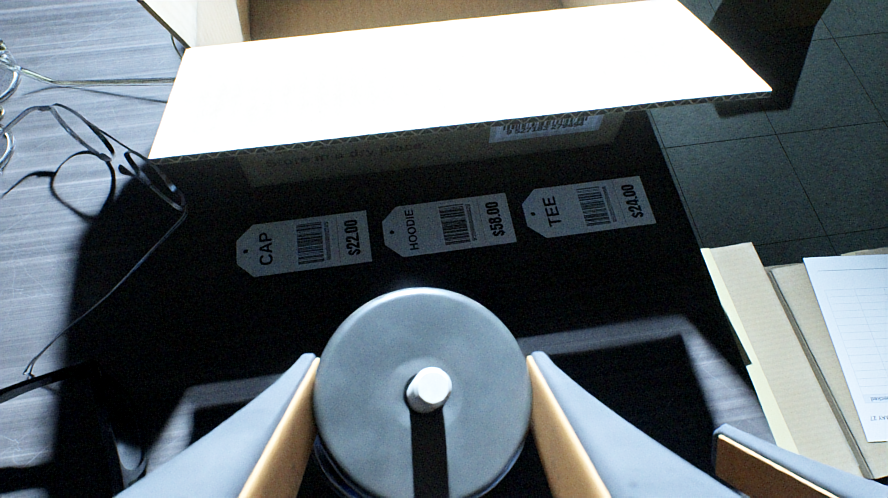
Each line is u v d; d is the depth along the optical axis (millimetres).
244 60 307
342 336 140
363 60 302
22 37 501
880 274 940
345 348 139
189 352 382
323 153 413
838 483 138
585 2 467
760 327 840
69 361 379
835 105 1643
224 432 107
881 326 902
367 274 408
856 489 135
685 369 381
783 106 1639
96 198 432
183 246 416
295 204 432
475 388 140
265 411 117
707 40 303
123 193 435
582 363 382
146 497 86
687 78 278
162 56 494
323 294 401
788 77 1686
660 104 266
